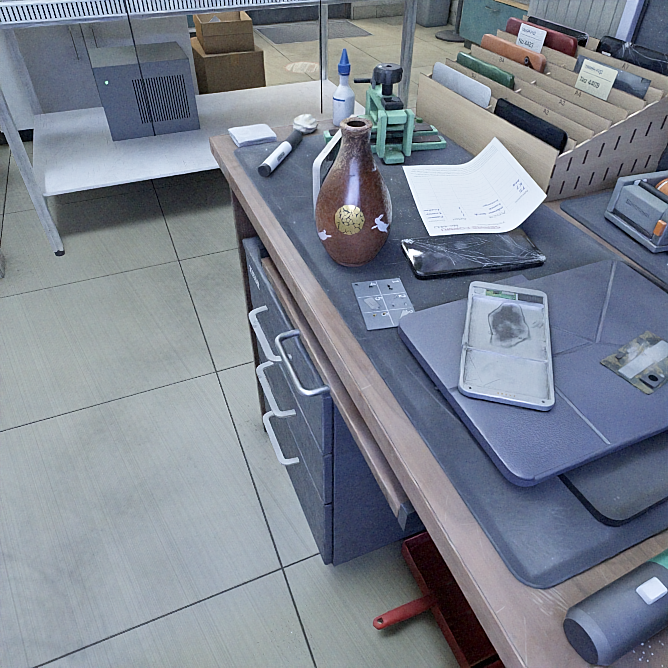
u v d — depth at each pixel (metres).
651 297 0.501
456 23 4.287
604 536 0.346
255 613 1.013
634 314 0.482
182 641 0.976
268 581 1.058
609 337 0.458
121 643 0.973
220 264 1.888
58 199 2.238
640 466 0.383
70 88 2.555
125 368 1.498
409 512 0.449
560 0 0.840
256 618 1.006
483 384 0.412
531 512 0.358
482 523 0.352
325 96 2.558
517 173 0.656
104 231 2.048
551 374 0.414
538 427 0.385
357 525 0.962
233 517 1.161
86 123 2.273
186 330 1.621
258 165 0.763
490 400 0.400
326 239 0.547
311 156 0.788
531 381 0.415
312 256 0.589
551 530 0.349
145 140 2.140
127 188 2.318
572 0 0.820
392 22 4.759
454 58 3.898
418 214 0.661
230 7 1.604
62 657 0.957
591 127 0.677
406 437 0.408
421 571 1.072
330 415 0.724
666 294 0.505
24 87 2.268
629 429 0.384
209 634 0.985
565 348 0.447
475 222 0.631
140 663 0.949
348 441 0.778
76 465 1.257
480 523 0.353
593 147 0.665
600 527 0.351
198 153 2.049
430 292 0.541
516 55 0.814
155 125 2.153
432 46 4.146
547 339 0.445
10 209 2.171
